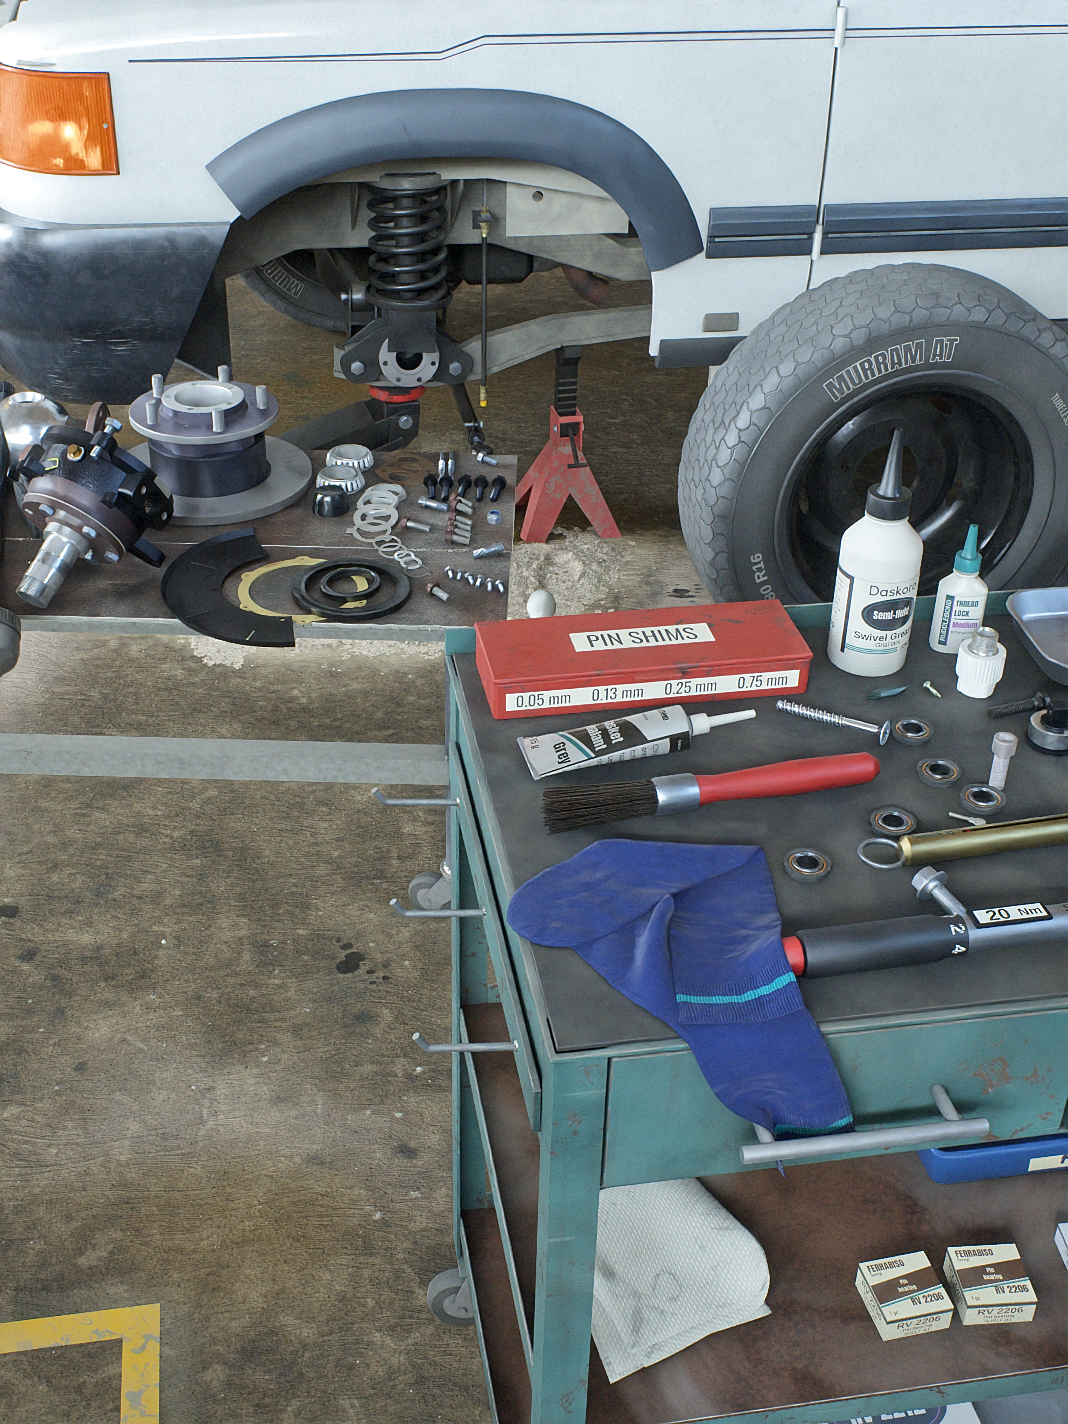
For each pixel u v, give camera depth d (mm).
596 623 1475
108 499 2128
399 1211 2078
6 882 2593
